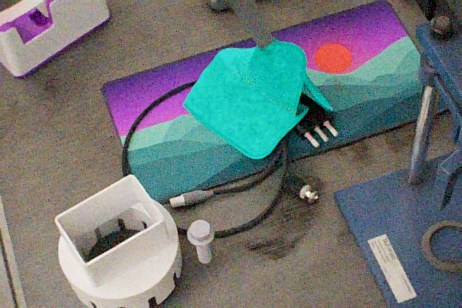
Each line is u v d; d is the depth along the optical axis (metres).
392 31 1.062
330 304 0.866
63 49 1.072
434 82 0.771
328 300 0.869
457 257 0.875
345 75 1.026
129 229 0.926
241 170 0.957
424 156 0.883
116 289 0.831
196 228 0.852
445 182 0.721
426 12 1.198
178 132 0.990
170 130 0.992
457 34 0.739
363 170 0.954
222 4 1.087
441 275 0.865
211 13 1.097
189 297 0.878
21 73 1.047
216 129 0.988
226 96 1.002
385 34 1.059
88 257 0.909
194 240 0.854
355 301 0.867
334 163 0.961
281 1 1.104
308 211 0.928
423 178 0.931
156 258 0.849
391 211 0.910
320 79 1.024
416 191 0.922
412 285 0.860
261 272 0.890
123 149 0.974
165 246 0.852
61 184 0.962
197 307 0.871
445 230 0.893
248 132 0.981
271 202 0.925
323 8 1.093
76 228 0.854
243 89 1.004
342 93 1.011
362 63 1.035
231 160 0.965
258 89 0.931
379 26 1.067
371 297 0.868
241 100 0.997
